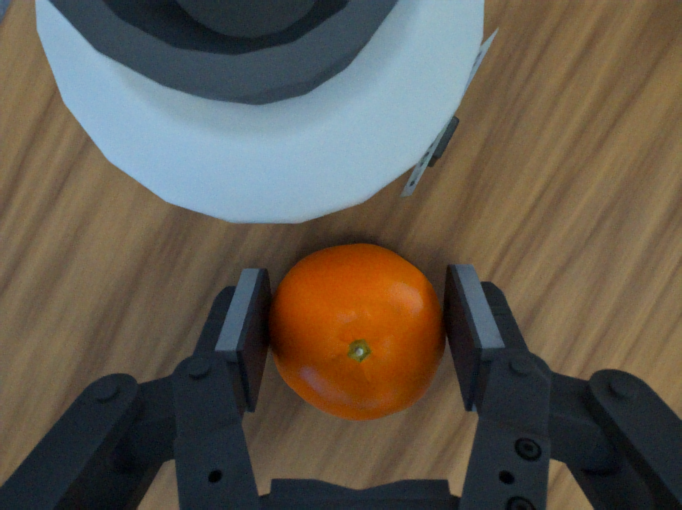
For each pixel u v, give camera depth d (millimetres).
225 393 98
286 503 79
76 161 153
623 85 154
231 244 157
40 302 158
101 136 91
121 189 154
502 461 77
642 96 154
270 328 136
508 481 76
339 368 124
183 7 75
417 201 156
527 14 151
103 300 158
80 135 152
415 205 157
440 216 157
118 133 87
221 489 75
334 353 124
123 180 154
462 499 72
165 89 79
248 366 116
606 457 96
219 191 90
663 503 78
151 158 88
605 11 151
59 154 153
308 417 164
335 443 165
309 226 157
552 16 151
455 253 158
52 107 151
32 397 161
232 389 99
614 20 151
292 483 82
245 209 93
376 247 137
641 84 154
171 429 102
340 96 80
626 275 160
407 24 79
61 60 88
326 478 166
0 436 162
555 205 157
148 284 158
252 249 157
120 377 103
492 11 151
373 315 123
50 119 152
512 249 159
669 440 84
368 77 79
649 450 82
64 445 89
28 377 160
